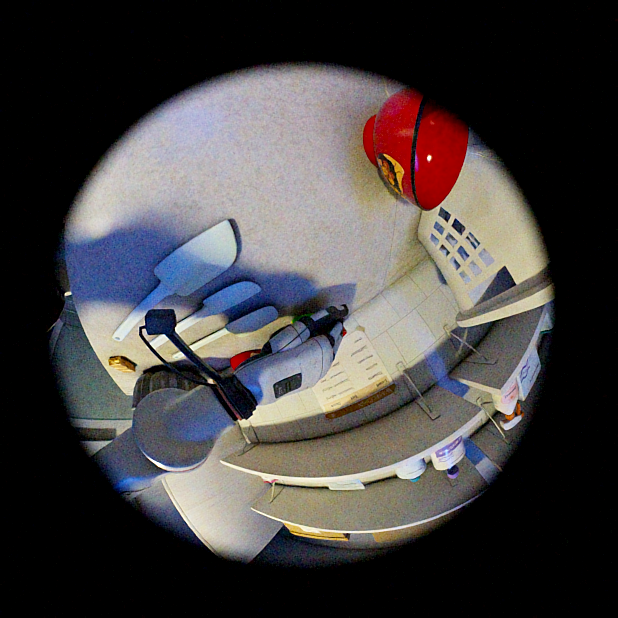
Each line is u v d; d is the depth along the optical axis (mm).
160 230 53
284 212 98
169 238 63
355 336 454
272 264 146
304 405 476
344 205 109
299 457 296
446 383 245
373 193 101
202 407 80
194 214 62
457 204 61
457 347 247
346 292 300
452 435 79
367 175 79
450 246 120
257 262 134
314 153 55
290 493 294
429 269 352
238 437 543
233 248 101
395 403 321
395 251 232
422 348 324
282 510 177
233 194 66
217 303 138
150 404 54
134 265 54
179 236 68
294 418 478
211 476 248
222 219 78
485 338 172
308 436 424
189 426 62
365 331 442
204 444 62
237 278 138
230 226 84
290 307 247
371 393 373
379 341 409
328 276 215
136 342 108
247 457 359
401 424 226
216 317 173
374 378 383
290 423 479
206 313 145
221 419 84
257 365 133
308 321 179
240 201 73
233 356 322
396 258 262
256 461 317
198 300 132
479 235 53
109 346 69
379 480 215
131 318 77
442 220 106
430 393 250
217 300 136
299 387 162
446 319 292
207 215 69
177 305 118
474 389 165
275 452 374
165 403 67
